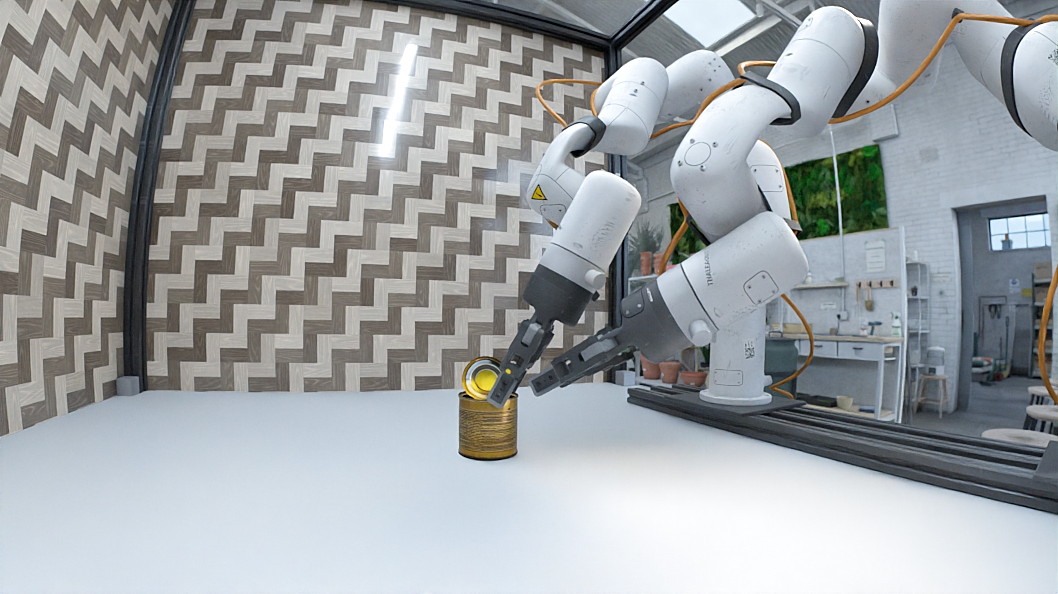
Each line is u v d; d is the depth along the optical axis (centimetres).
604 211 47.1
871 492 34.3
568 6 574.1
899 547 23.7
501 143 105.6
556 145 54.6
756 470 44.4
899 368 312.3
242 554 24.9
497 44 104.8
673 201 852.0
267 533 28.4
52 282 46.6
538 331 45.7
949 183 362.9
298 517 31.9
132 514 26.5
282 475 40.7
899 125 413.7
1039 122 22.0
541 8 571.6
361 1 91.0
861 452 41.9
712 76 61.9
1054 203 250.3
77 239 52.8
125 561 20.3
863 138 465.5
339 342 92.1
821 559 24.6
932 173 381.9
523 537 31.5
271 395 83.1
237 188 82.9
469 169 102.7
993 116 299.3
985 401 400.4
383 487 40.4
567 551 29.3
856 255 358.9
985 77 28.0
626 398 92.9
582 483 43.2
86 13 41.7
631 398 86.5
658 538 30.8
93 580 17.3
